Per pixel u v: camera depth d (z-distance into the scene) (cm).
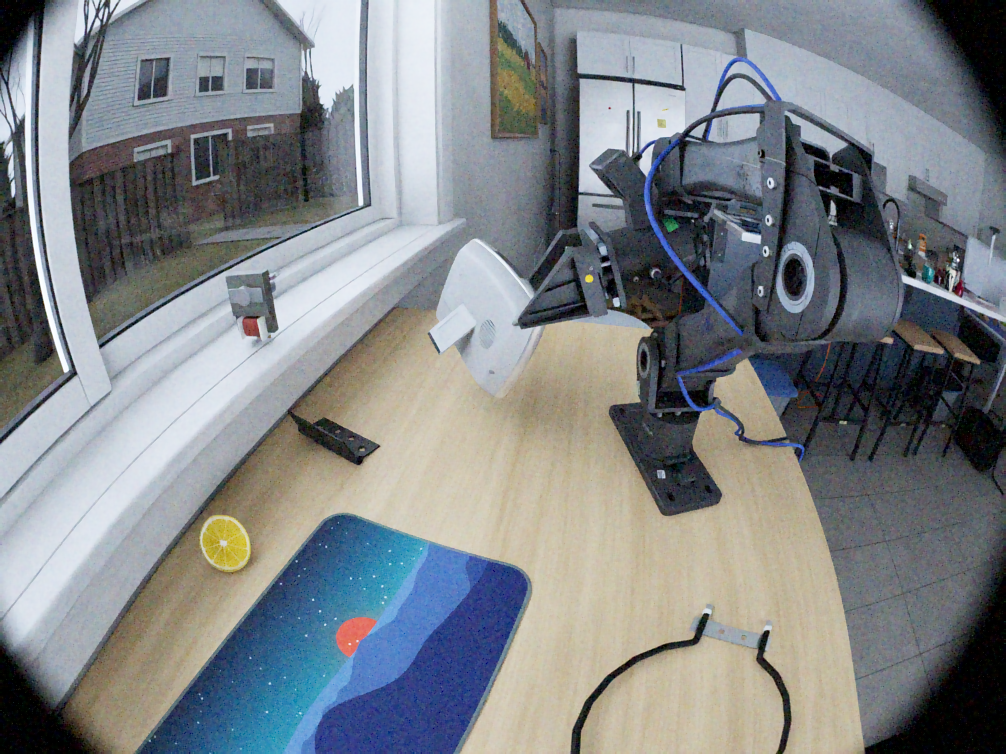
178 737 14.3
